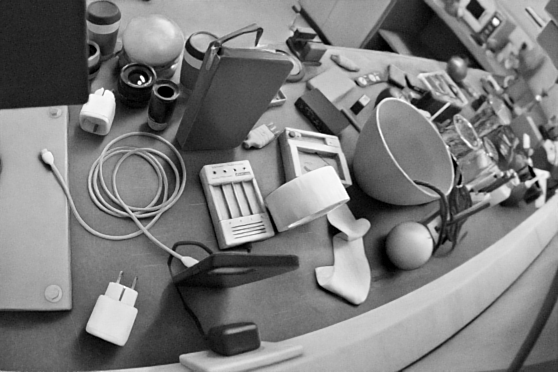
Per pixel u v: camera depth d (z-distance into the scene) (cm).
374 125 34.2
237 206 38.8
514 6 61.2
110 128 48.3
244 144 45.6
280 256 21.0
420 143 36.0
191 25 201.1
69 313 33.7
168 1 218.5
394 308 20.8
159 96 41.6
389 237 33.1
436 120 44.8
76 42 14.7
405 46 129.4
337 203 30.6
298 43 58.4
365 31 145.7
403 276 32.2
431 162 33.7
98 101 45.2
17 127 45.3
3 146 43.5
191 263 35.4
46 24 13.6
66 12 13.1
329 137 43.0
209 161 44.7
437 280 24.0
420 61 61.0
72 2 12.7
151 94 43.2
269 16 211.7
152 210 39.9
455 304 15.4
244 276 25.2
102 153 44.7
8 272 33.8
